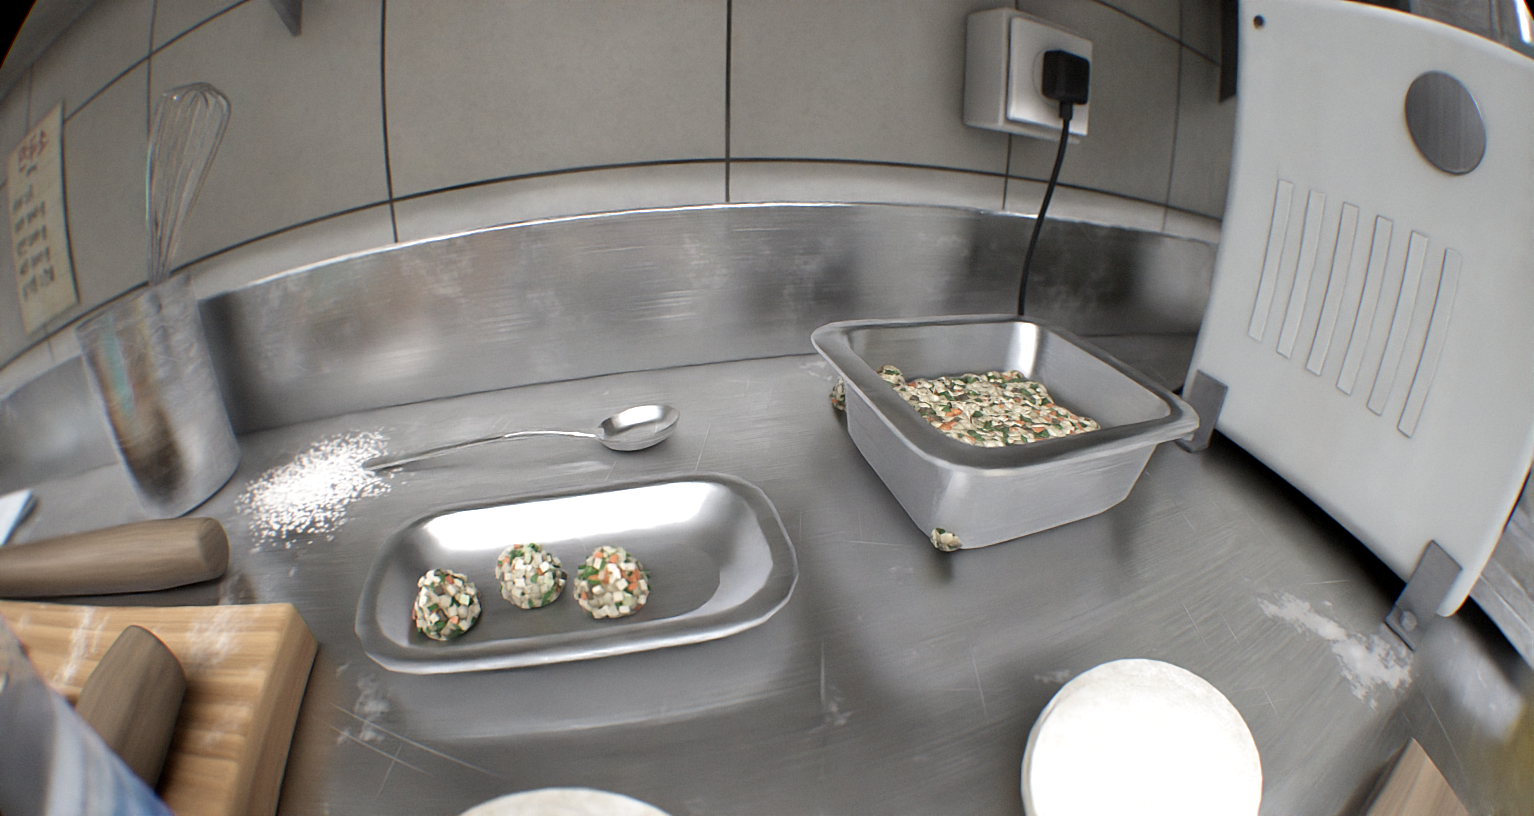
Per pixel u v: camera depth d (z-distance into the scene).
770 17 0.334
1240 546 0.245
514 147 0.332
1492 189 0.083
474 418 0.353
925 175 0.428
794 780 0.157
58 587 0.122
